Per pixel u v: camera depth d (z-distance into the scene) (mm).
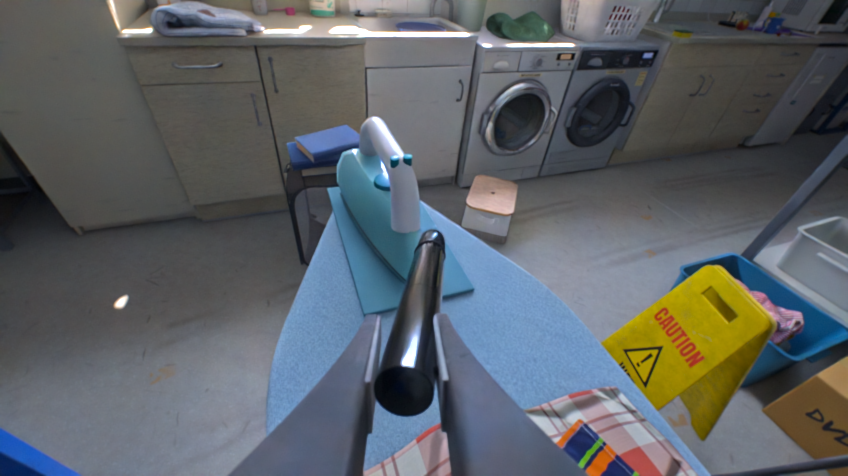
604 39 2064
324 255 501
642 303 1656
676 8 2657
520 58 1865
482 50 1789
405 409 87
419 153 2088
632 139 2540
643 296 1691
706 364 922
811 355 1182
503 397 73
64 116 1417
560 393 368
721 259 1558
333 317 421
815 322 1353
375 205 483
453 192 2282
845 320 1367
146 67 1345
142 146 1579
